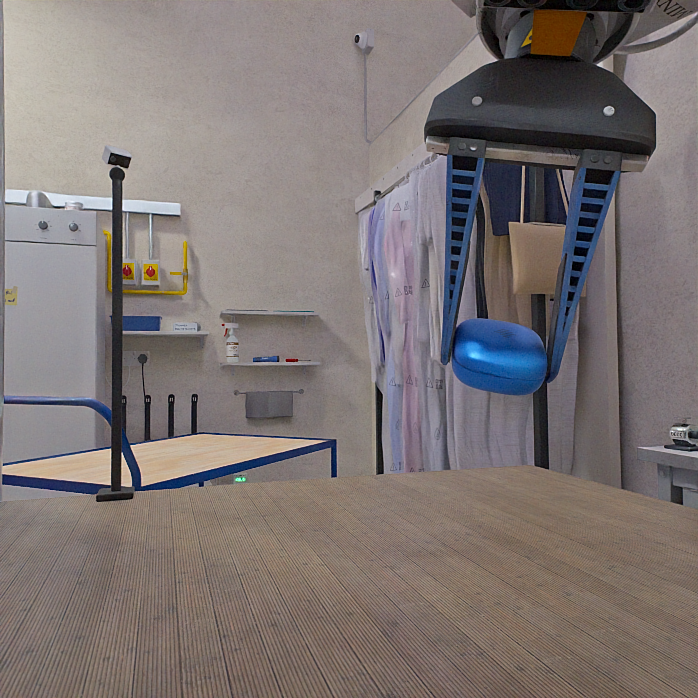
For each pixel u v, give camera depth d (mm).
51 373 2874
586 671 463
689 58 1694
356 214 4073
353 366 4029
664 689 439
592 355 1927
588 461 1945
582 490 1117
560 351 315
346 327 4022
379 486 1162
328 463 3951
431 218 1899
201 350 3716
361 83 4116
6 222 2838
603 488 1135
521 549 762
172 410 3517
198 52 3775
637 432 1857
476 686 441
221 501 1046
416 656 485
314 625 544
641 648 500
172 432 3513
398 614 566
